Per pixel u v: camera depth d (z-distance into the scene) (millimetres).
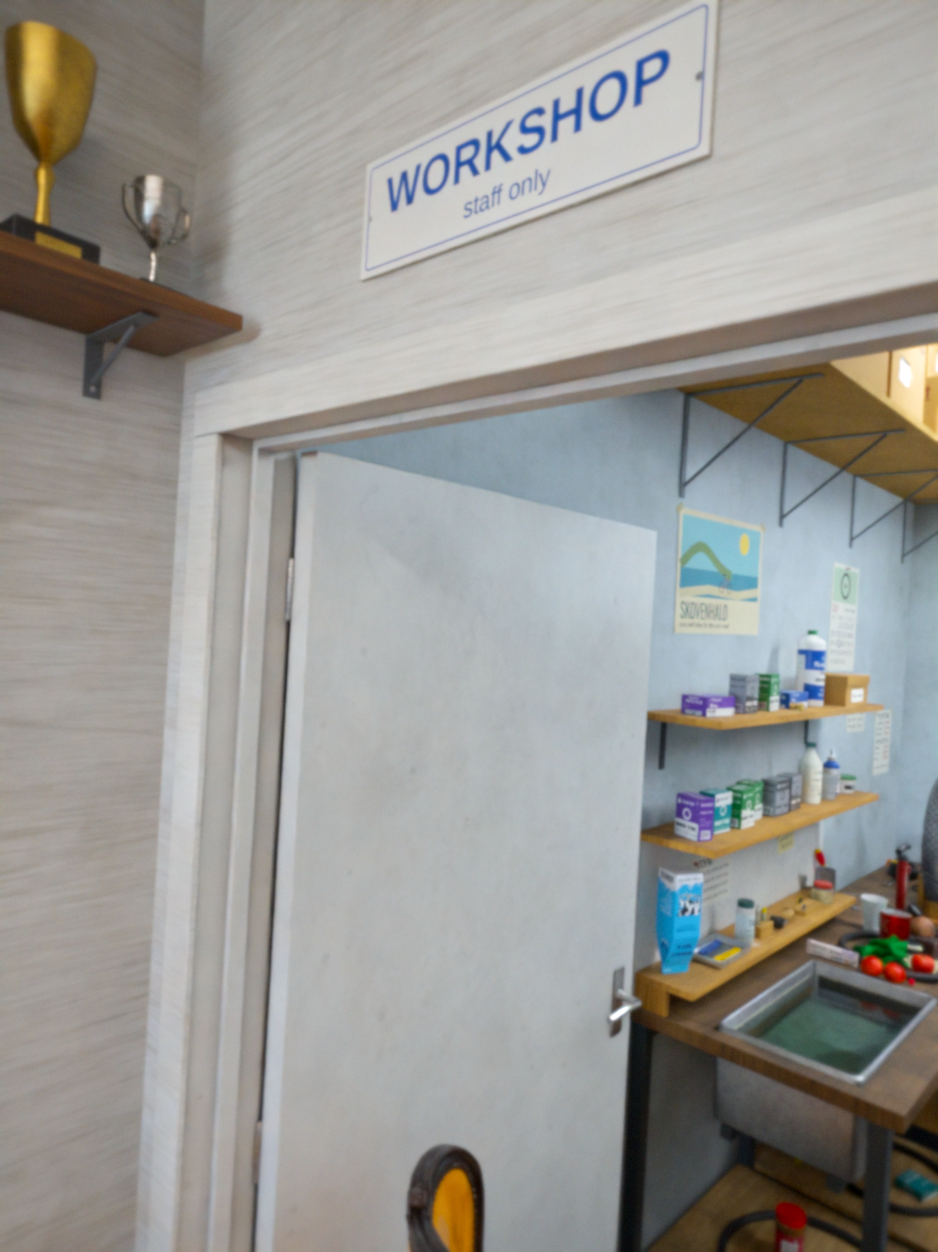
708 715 2103
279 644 1213
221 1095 1160
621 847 1869
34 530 1068
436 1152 1209
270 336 1062
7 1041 1070
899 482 3309
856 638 3324
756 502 2608
